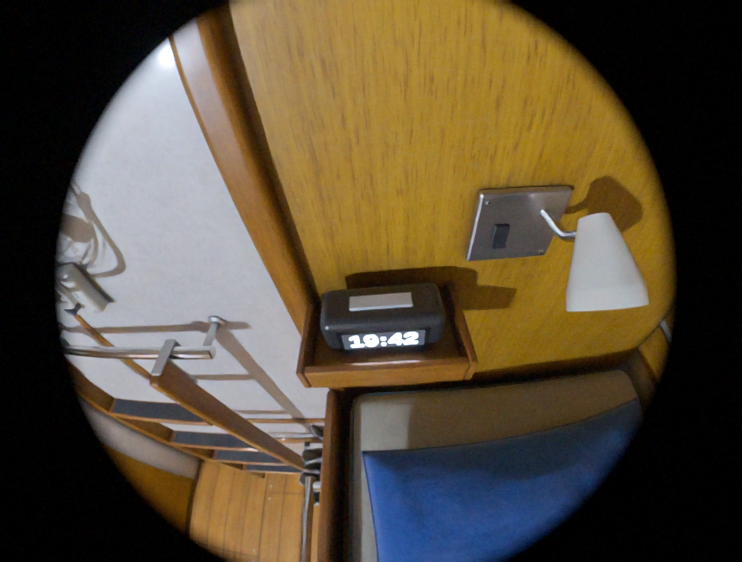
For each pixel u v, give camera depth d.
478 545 0.301
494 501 0.334
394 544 0.331
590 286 0.179
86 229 0.307
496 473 0.365
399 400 0.576
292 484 1.509
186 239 0.328
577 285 0.190
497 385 0.579
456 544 0.308
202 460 1.622
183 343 0.516
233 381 0.649
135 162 0.251
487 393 0.565
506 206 0.264
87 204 0.280
